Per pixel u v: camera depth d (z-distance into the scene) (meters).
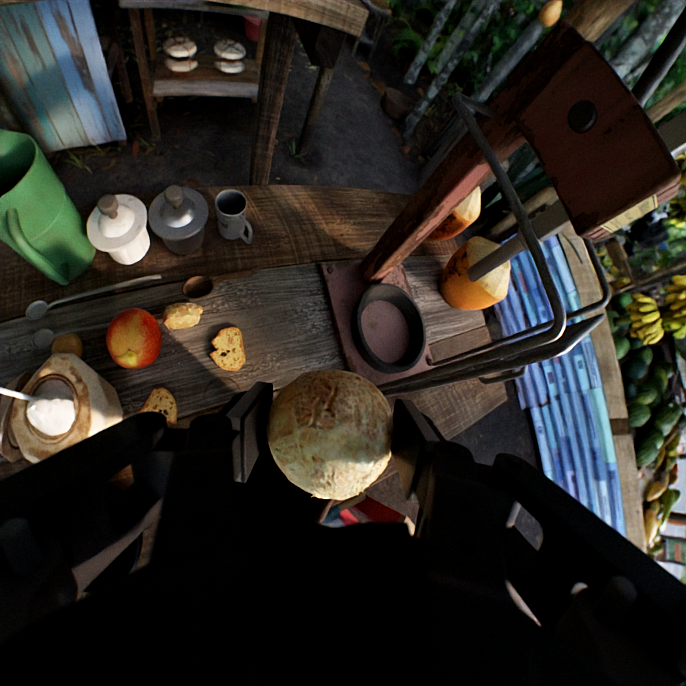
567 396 1.597
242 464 0.076
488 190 2.362
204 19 1.693
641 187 0.106
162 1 0.643
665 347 1.404
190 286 0.367
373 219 0.558
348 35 2.569
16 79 0.559
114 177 1.101
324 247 0.487
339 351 0.446
